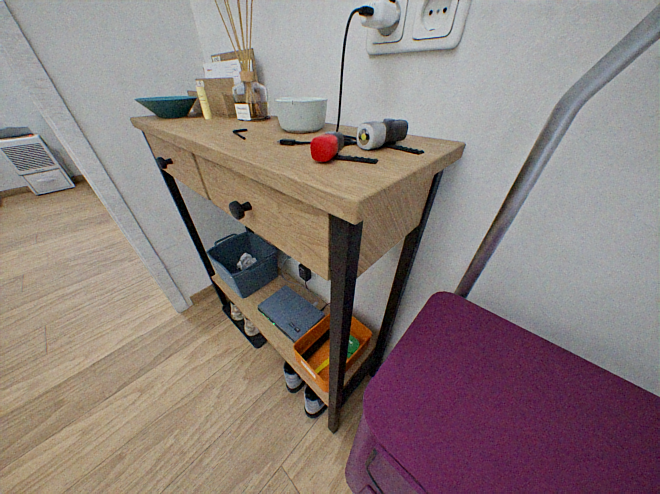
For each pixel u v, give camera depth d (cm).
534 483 17.7
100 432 68.5
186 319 101.3
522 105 28.2
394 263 55.5
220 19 58.7
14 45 46.8
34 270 128.1
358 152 28.5
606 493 17.2
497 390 23.2
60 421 70.6
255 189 30.5
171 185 70.3
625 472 18.1
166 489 58.8
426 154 27.6
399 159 25.9
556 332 37.3
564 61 24.4
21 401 75.0
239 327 97.6
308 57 46.0
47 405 74.2
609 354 33.5
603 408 21.7
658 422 20.7
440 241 44.4
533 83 26.7
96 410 73.1
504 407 22.0
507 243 36.4
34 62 49.5
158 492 58.3
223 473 61.3
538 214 32.0
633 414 21.3
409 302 58.1
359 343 68.0
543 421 21.0
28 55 48.5
